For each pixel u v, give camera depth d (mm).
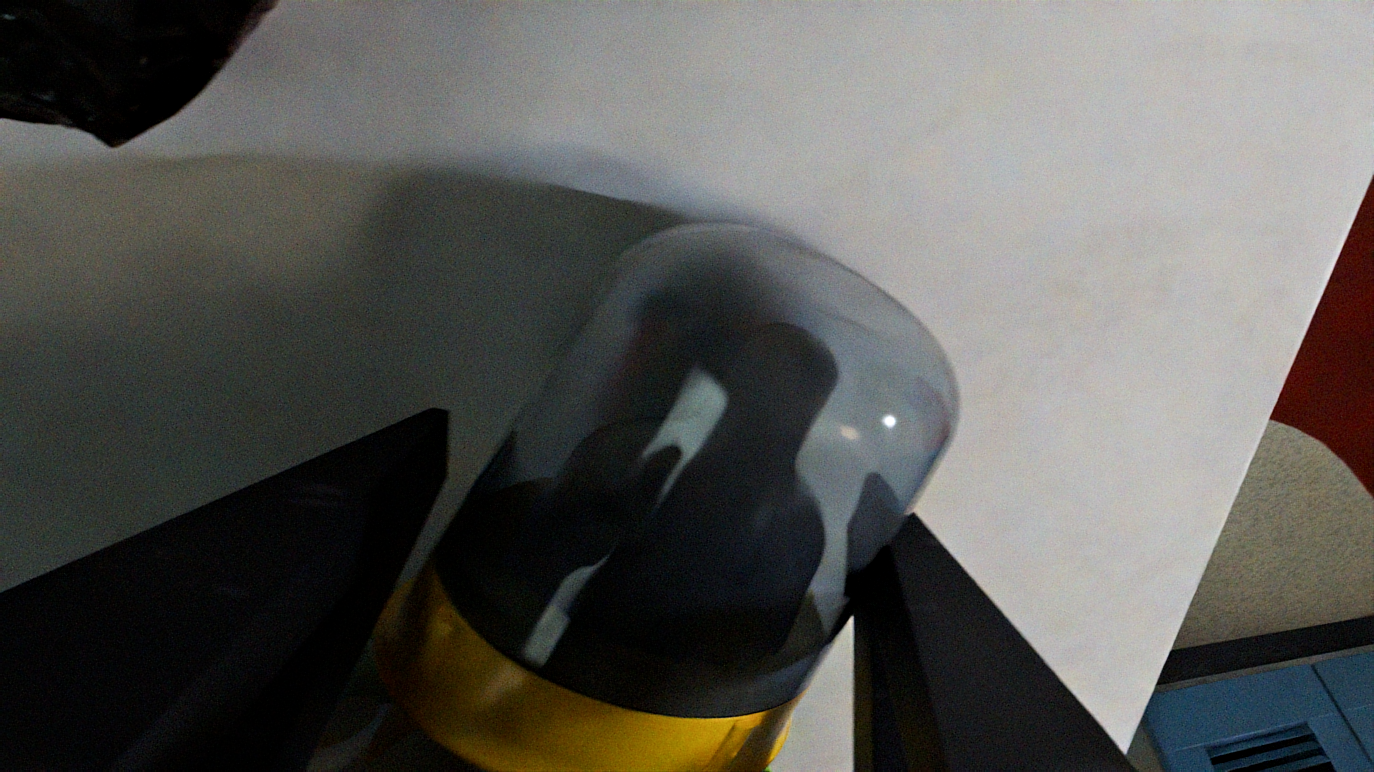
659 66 113
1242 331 182
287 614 91
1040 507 186
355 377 119
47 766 69
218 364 112
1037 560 195
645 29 111
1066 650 218
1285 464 1434
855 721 130
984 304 153
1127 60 139
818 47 120
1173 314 172
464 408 127
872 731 123
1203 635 1619
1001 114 135
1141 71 141
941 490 173
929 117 131
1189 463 198
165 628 81
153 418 112
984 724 106
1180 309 172
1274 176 163
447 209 113
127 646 78
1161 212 157
